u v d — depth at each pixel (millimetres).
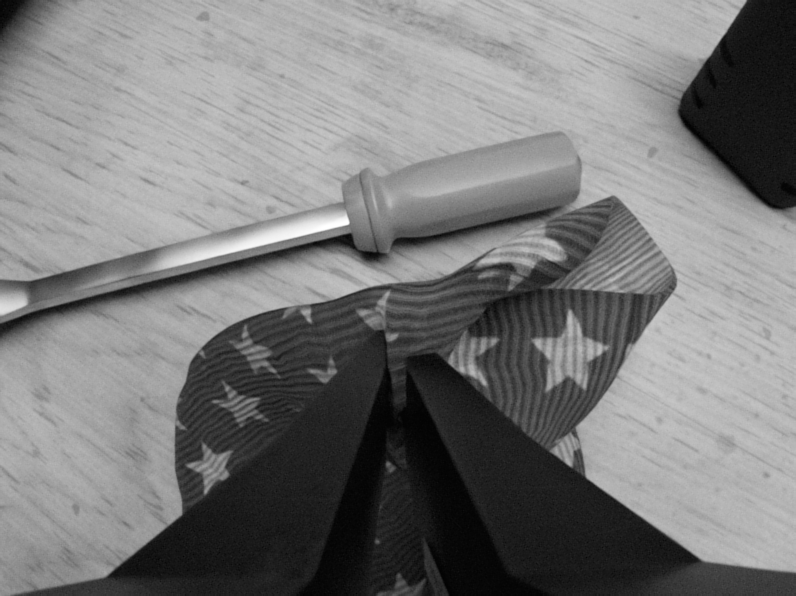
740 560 152
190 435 161
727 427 162
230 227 186
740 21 144
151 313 180
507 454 60
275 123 195
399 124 192
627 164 184
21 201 194
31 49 211
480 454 60
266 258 183
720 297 171
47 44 211
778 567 151
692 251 175
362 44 201
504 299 112
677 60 193
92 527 165
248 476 56
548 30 198
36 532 165
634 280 124
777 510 155
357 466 61
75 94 204
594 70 193
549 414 112
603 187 182
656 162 184
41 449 171
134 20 211
